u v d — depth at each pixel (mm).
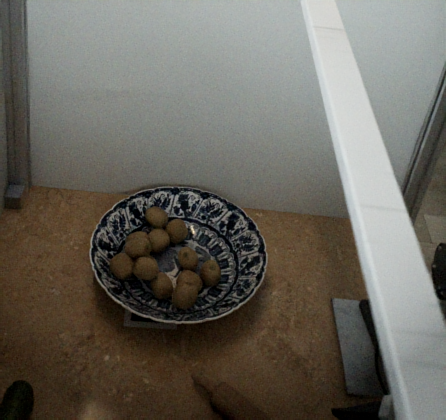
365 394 1119
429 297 373
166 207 1404
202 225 1394
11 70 1281
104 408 1050
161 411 1057
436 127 1327
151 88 1340
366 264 398
